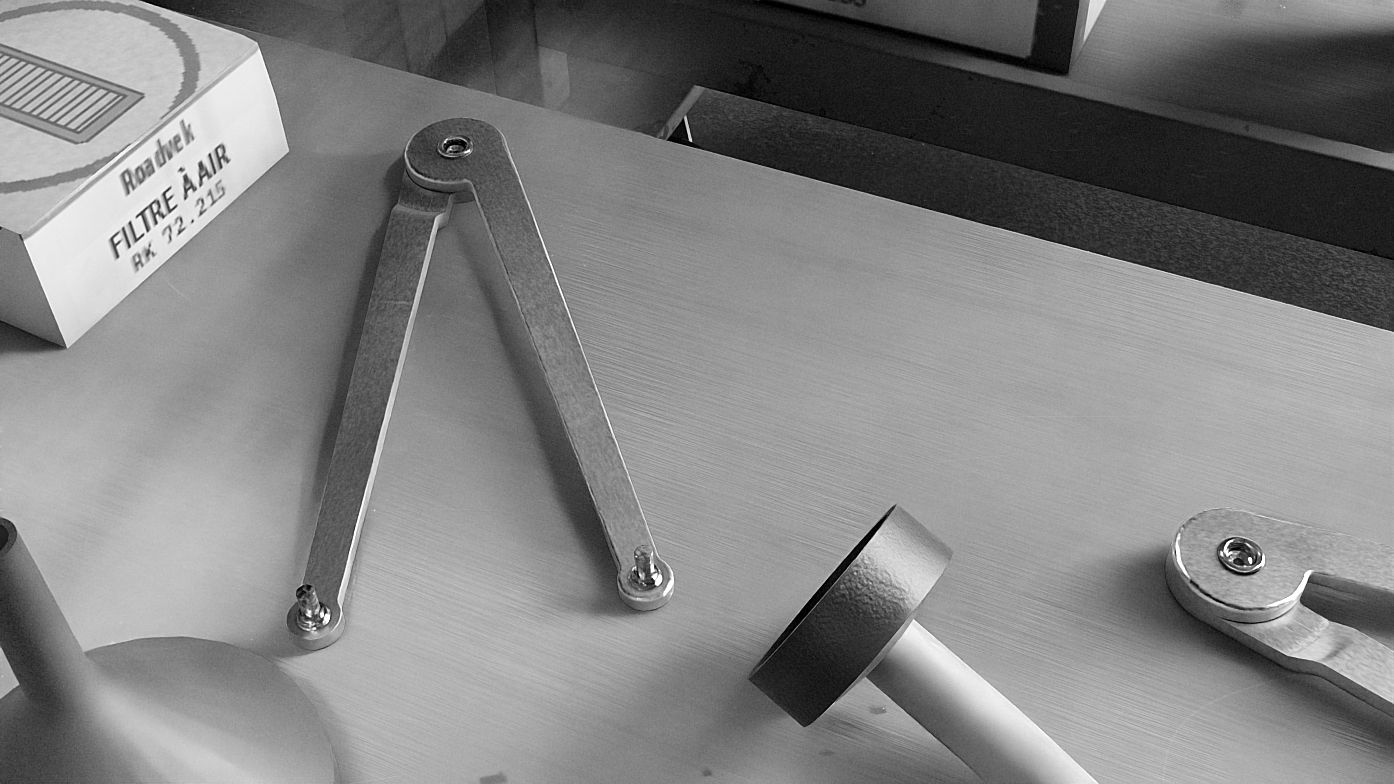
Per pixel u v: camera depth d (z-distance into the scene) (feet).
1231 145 2.442
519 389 2.092
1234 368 2.079
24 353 2.165
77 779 1.487
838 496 1.957
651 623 1.840
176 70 2.248
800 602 1.854
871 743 1.728
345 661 1.818
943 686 1.644
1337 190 2.417
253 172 2.374
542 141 2.436
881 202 2.318
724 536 1.921
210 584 1.896
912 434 2.020
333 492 1.944
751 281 2.216
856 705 1.760
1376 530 1.898
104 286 2.183
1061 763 1.617
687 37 2.742
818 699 1.605
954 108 2.609
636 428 2.041
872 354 2.115
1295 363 2.082
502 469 2.002
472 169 2.316
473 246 2.281
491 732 1.751
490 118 2.477
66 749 1.483
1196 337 2.118
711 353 2.126
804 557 1.897
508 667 1.806
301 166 2.413
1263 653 1.773
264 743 1.618
